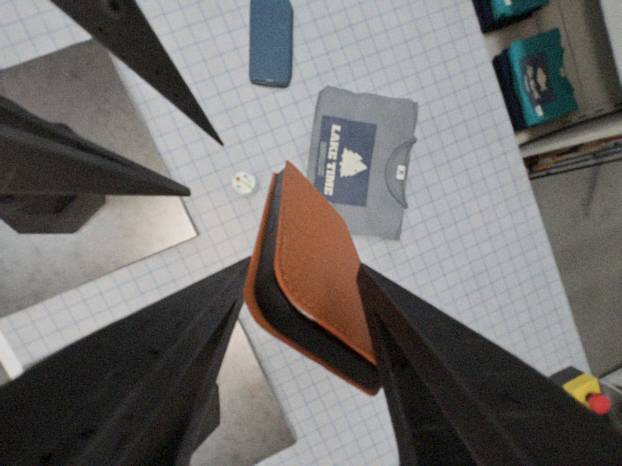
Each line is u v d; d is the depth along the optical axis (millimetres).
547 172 1160
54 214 452
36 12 449
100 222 470
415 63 532
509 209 579
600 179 1599
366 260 549
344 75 517
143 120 475
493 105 558
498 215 577
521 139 956
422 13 527
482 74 551
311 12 502
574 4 823
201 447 520
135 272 496
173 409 62
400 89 532
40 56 442
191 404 64
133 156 469
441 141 550
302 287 77
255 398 526
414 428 65
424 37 531
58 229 455
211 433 511
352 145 504
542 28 927
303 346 81
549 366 620
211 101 492
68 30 456
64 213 454
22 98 443
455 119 550
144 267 498
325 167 499
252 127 503
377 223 515
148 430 59
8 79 438
